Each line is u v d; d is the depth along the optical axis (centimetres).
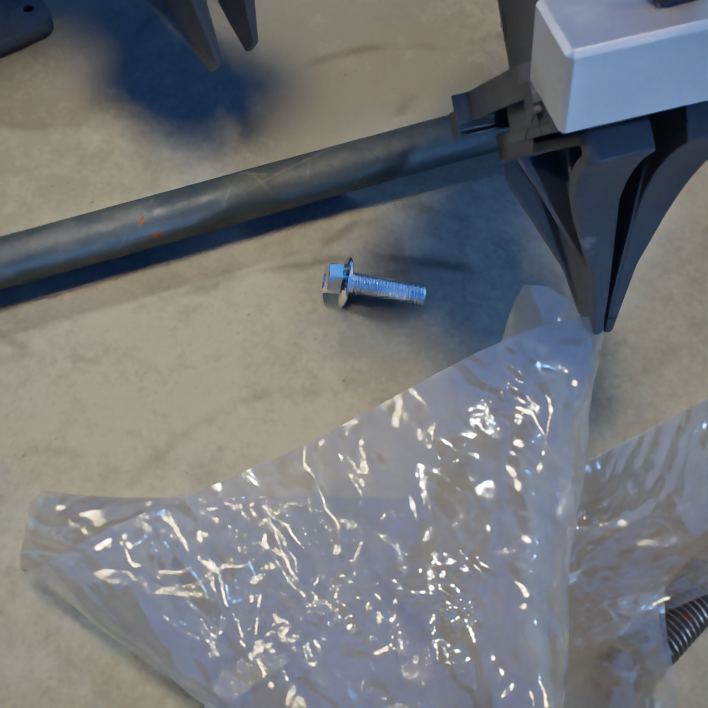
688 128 29.3
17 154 54.0
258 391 48.5
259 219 52.7
